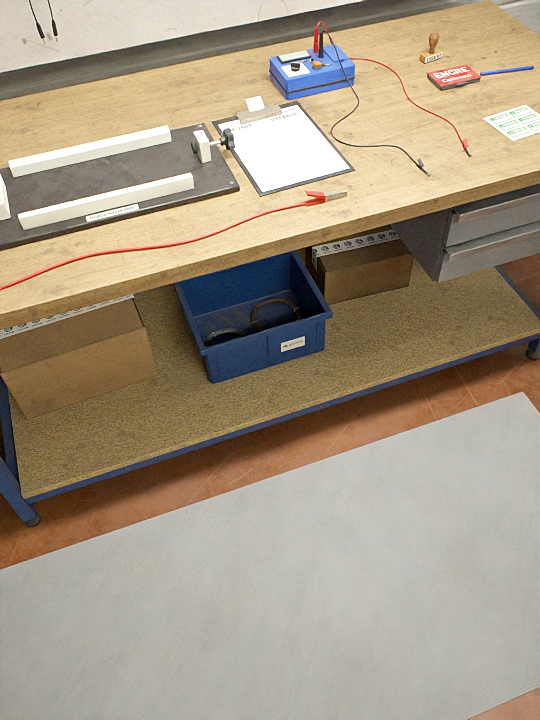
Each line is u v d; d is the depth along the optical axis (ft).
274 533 5.956
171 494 6.260
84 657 5.332
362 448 6.493
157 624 5.479
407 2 6.767
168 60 6.347
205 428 6.059
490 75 5.577
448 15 6.333
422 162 4.739
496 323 6.756
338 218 4.436
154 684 5.184
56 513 6.176
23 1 5.246
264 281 6.923
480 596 5.531
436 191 4.586
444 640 5.317
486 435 6.537
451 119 5.164
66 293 4.067
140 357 6.181
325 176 4.728
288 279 7.028
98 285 4.102
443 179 4.672
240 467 6.420
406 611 5.474
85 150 4.829
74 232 4.442
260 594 5.608
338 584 5.639
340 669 5.206
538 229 5.315
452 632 5.354
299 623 5.443
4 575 5.796
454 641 5.309
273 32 6.506
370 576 5.673
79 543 5.962
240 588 5.647
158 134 4.935
